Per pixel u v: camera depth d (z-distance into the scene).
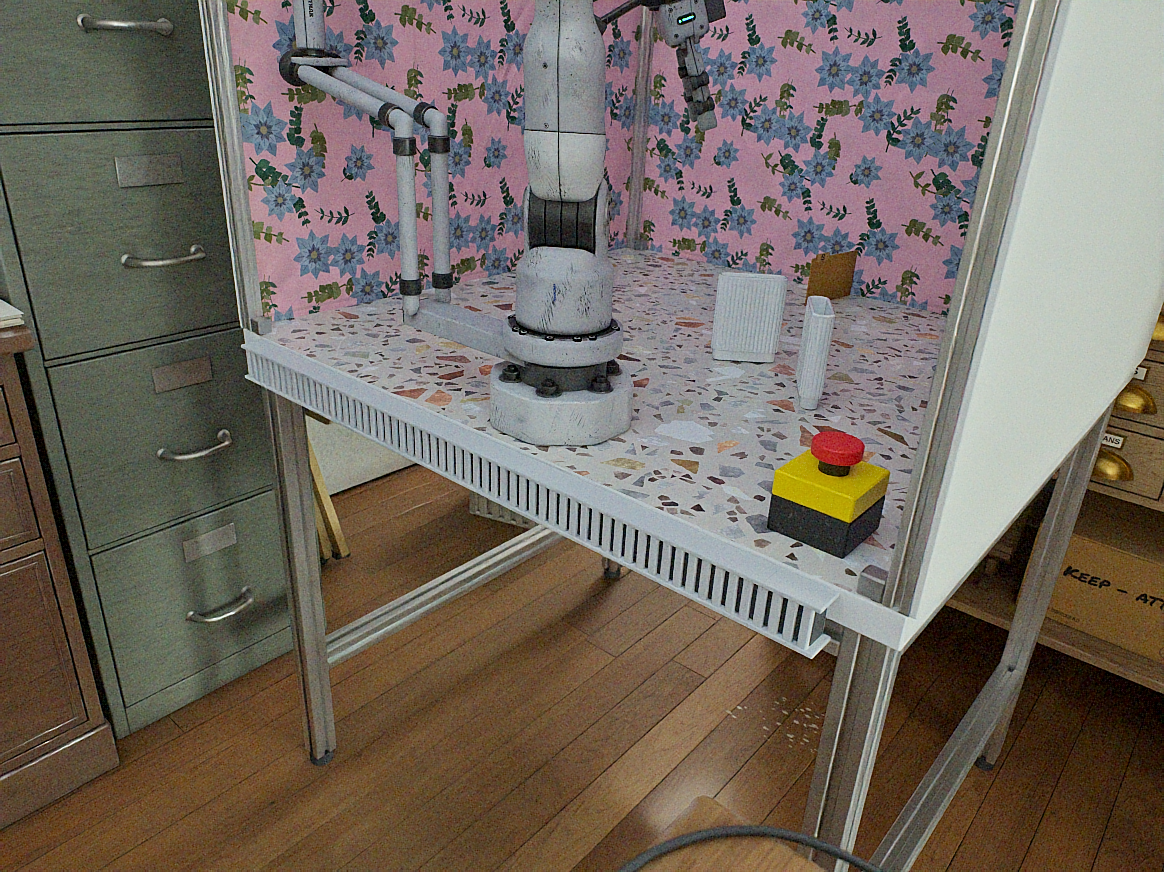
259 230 1.081
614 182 1.580
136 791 1.336
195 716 1.488
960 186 1.254
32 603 1.201
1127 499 1.326
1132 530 1.481
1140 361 1.138
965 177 1.246
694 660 1.687
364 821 1.305
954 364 0.526
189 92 1.204
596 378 0.829
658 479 0.767
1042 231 0.526
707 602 0.672
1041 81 0.450
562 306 0.788
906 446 0.858
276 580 1.580
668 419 0.894
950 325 0.516
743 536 0.683
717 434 0.864
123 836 1.261
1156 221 0.868
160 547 1.380
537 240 0.781
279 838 1.270
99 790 1.335
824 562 0.653
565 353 0.794
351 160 1.150
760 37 1.386
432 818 1.315
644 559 0.706
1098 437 1.189
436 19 1.184
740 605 0.650
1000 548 1.582
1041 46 0.445
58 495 1.234
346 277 1.200
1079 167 0.548
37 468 1.152
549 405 0.801
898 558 0.585
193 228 1.266
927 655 1.735
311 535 1.235
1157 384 1.255
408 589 1.861
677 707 1.563
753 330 1.051
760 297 1.034
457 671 1.625
